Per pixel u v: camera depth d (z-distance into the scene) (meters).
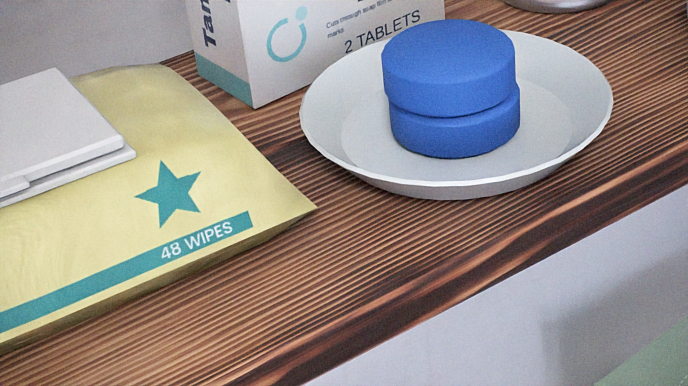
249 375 0.373
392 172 0.443
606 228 0.806
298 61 0.500
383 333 0.398
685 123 0.459
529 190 0.433
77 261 0.378
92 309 0.388
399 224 0.424
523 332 0.804
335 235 0.422
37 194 0.375
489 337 0.786
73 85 0.413
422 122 0.440
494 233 0.415
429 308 0.406
